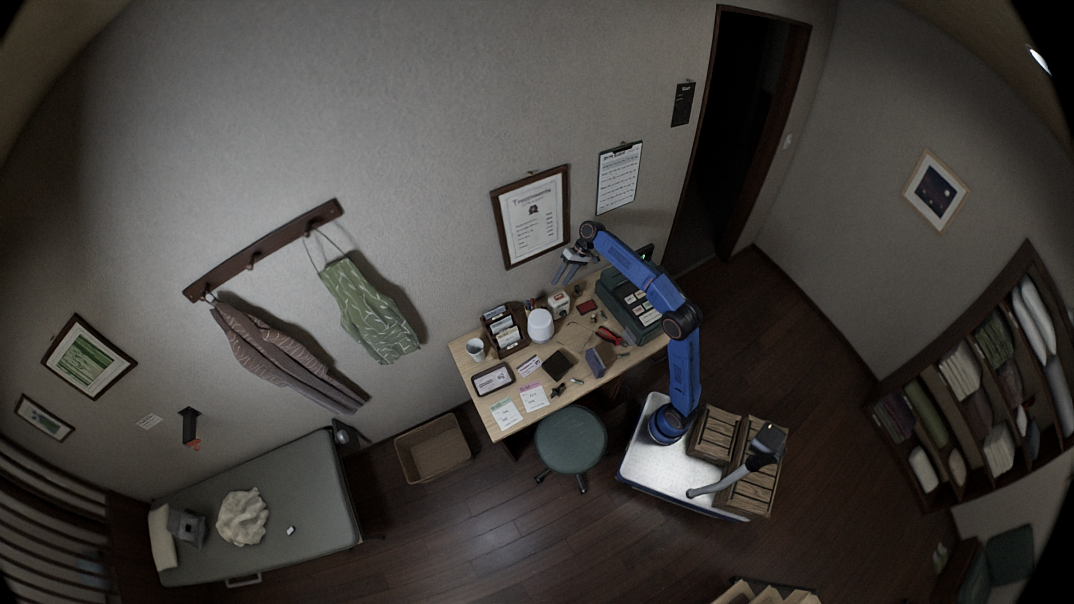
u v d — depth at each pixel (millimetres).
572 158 1137
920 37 516
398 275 1166
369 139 777
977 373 722
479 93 820
